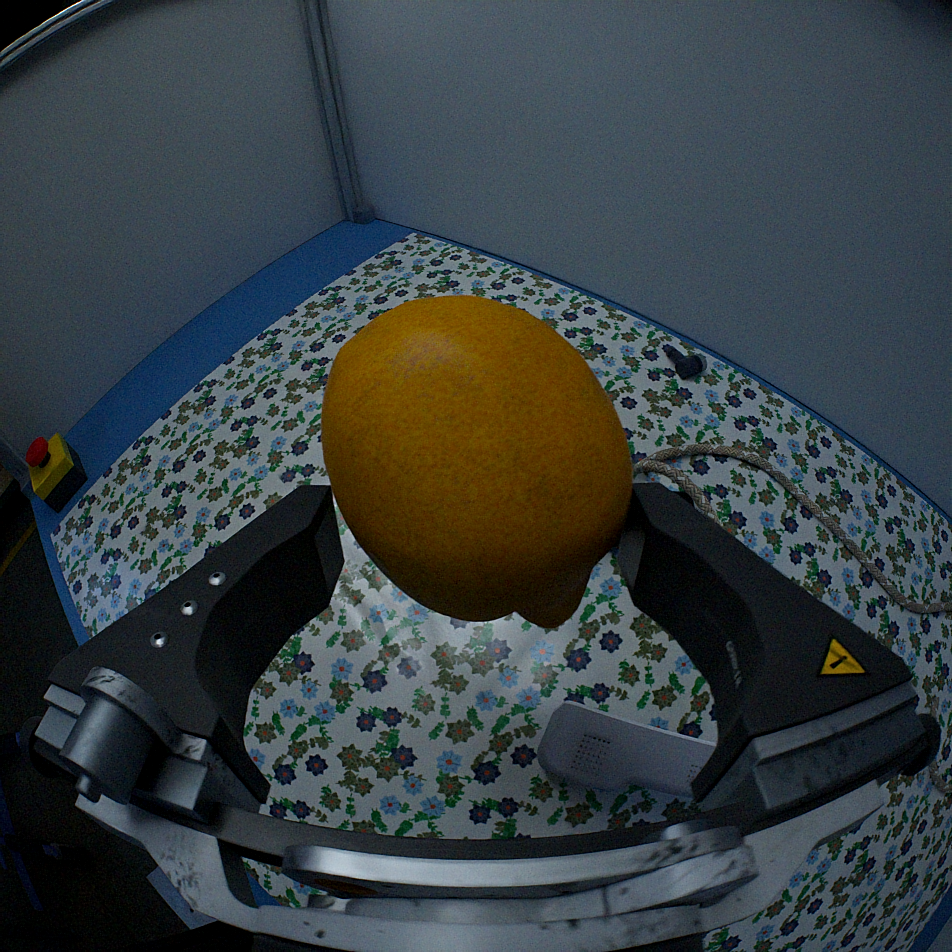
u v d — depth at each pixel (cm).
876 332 33.1
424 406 9.4
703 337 50.7
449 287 59.6
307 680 33.4
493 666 33.6
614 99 35.5
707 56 25.5
